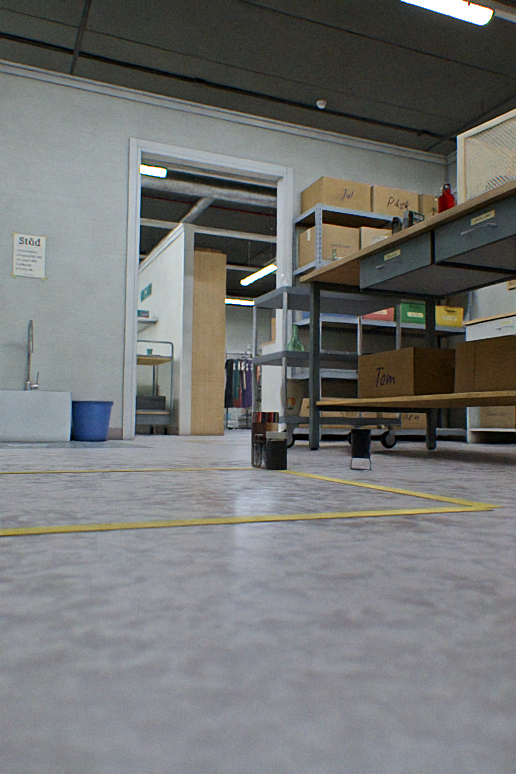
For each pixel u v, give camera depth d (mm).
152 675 334
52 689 316
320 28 5503
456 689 321
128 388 4768
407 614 446
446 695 314
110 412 4465
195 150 5084
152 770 244
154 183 7576
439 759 254
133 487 1289
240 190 7961
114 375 4745
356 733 274
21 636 392
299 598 483
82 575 548
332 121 7162
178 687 319
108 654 363
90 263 4725
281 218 5386
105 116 4832
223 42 5717
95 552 644
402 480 1532
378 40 5670
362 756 256
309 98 6667
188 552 648
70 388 4618
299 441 4908
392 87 6439
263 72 6189
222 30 5546
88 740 266
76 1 5204
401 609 458
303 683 325
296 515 909
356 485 1376
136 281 4838
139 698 306
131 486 1309
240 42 5714
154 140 4970
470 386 2561
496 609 462
